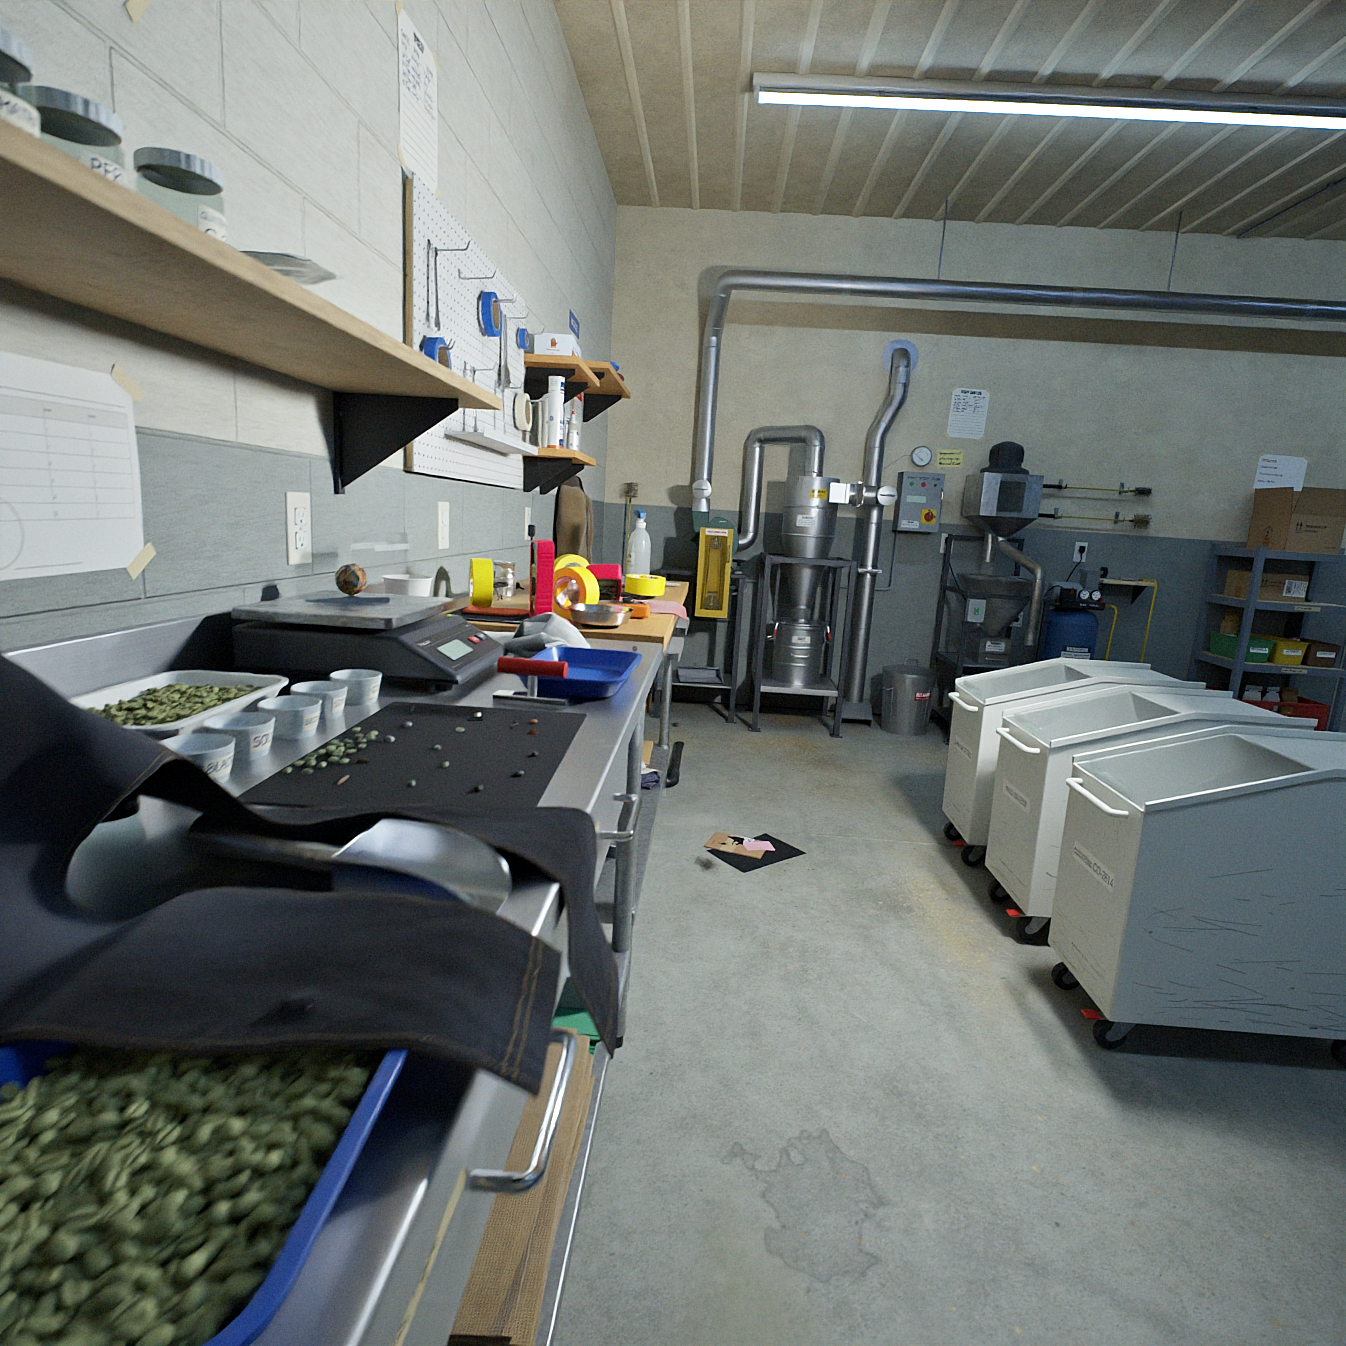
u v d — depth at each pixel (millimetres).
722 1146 1459
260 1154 276
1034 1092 1650
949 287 4146
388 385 1264
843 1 2606
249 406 1134
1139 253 4363
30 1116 284
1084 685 2575
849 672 4655
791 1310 1159
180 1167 265
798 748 4098
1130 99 3002
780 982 1995
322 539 1373
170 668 973
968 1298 1193
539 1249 900
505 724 921
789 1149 1461
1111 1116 1593
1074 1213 1356
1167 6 2512
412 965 376
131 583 926
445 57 1774
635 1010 1846
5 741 394
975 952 2194
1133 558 4675
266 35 1108
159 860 537
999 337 4484
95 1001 332
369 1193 289
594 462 3035
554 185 2913
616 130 3589
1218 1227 1343
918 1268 1238
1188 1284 1235
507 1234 911
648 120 3480
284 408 1225
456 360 1919
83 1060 317
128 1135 283
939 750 4223
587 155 3499
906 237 4412
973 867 2758
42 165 474
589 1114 1208
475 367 2068
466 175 1967
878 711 4932
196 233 615
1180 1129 1568
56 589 820
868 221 4407
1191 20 2584
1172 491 4592
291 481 1260
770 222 4435
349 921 412
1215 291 4379
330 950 389
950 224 4387
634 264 4515
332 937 399
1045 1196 1388
